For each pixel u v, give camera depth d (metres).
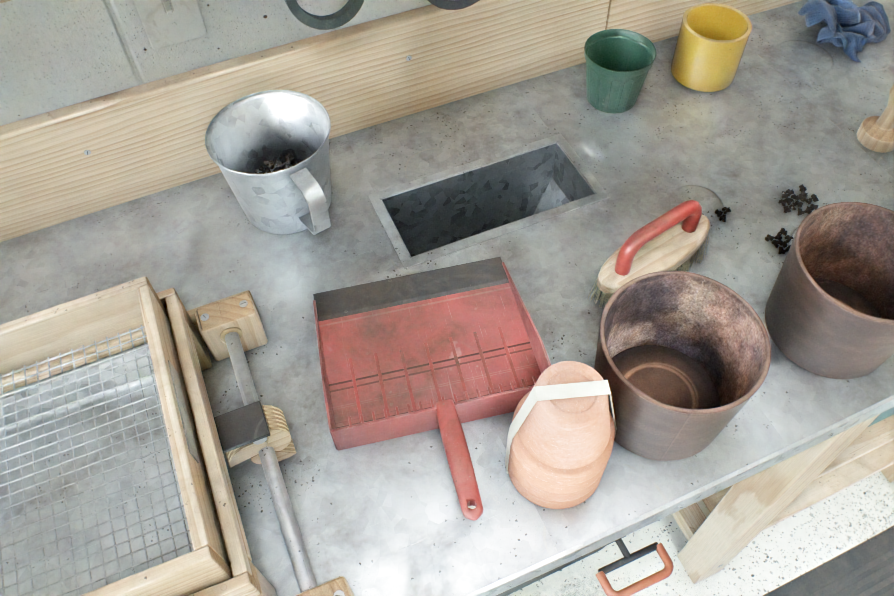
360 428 0.758
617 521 0.735
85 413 0.820
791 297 0.786
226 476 0.666
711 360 0.809
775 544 1.591
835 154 1.033
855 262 0.860
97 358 0.732
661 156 1.038
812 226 0.813
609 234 0.956
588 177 1.016
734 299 0.736
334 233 0.971
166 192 1.026
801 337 0.797
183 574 0.559
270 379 0.843
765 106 1.096
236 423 0.717
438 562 0.716
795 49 1.178
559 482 0.684
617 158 1.038
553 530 0.731
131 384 0.839
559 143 1.058
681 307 0.788
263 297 0.912
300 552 0.674
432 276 0.921
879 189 0.991
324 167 0.923
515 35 1.072
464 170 1.031
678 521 1.543
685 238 0.868
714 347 0.795
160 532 0.738
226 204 1.008
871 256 0.842
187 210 1.004
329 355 0.855
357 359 0.851
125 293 0.712
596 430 0.641
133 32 0.865
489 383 0.827
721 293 0.746
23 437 0.804
